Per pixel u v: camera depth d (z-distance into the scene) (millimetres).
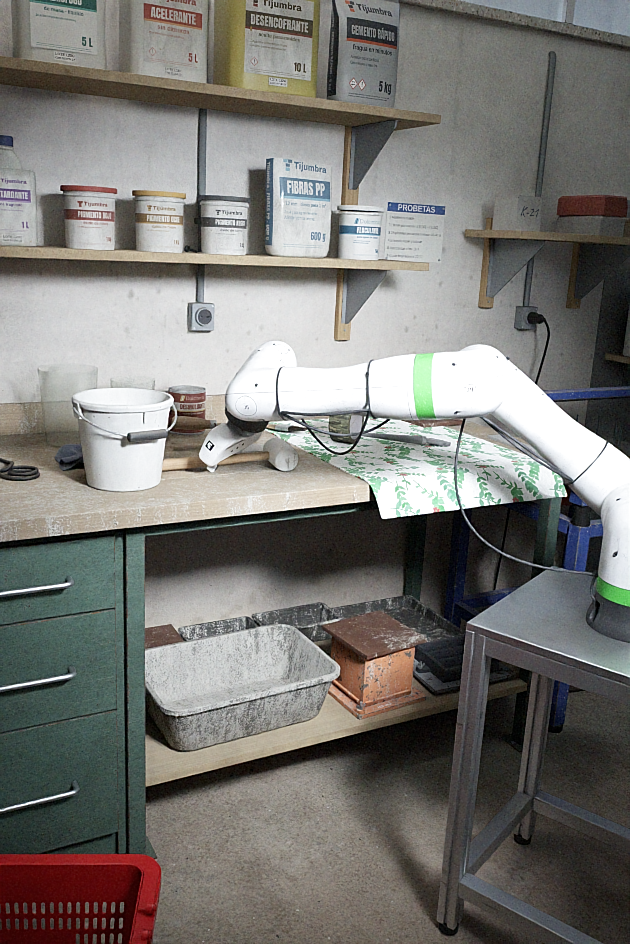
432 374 1544
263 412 1659
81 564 1703
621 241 2638
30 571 1658
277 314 2481
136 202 2070
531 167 2761
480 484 2014
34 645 1700
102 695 1797
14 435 2183
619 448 2784
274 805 2144
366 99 2230
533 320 2829
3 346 2158
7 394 2192
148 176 2216
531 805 2002
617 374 3165
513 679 2416
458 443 1686
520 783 2010
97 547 1709
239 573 2641
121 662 1813
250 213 2367
